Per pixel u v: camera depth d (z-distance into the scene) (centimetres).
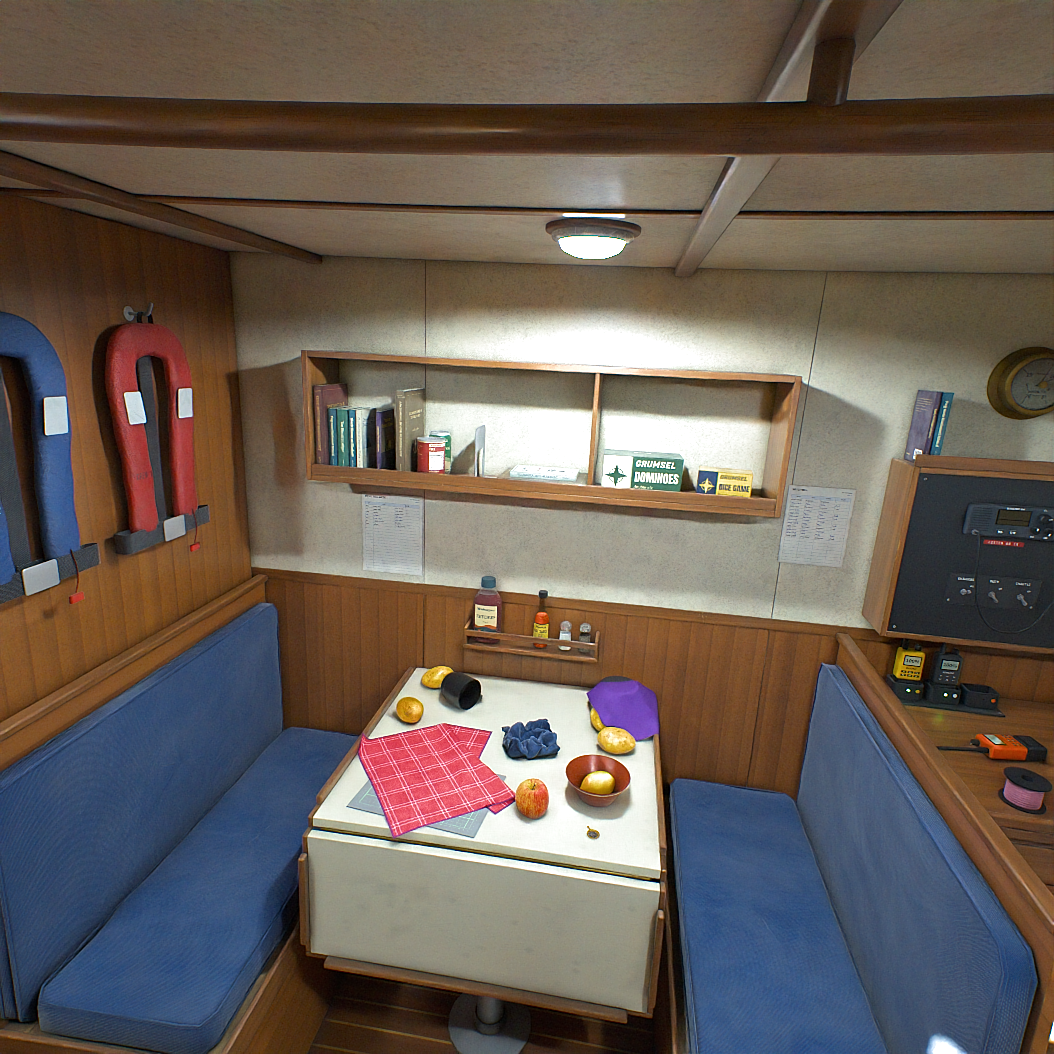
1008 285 163.3
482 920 142.2
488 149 46.5
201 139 49.1
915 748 138.1
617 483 174.2
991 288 164.0
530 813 146.8
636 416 183.9
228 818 182.1
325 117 46.9
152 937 146.3
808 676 195.3
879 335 170.0
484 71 56.5
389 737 175.3
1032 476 159.3
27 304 129.8
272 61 57.3
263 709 212.4
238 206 122.5
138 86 65.6
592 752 173.3
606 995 142.1
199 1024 129.0
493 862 138.7
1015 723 175.1
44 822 133.9
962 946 110.7
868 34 41.1
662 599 196.1
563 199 101.6
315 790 193.8
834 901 168.2
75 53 59.0
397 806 149.3
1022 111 41.0
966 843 119.9
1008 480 160.6
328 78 60.1
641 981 139.8
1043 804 142.9
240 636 194.8
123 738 152.7
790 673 195.9
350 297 187.6
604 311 178.3
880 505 180.3
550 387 185.5
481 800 152.3
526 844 140.4
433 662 212.9
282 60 56.9
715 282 172.5
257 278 190.3
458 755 167.5
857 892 154.7
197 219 133.7
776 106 43.0
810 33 41.3
